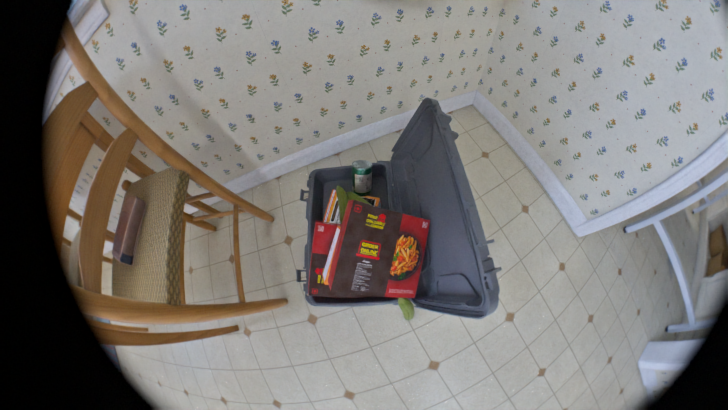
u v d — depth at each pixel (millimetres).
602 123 414
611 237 545
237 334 356
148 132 182
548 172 687
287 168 754
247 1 280
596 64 370
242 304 288
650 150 272
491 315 457
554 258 545
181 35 230
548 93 582
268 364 315
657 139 246
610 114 379
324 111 650
